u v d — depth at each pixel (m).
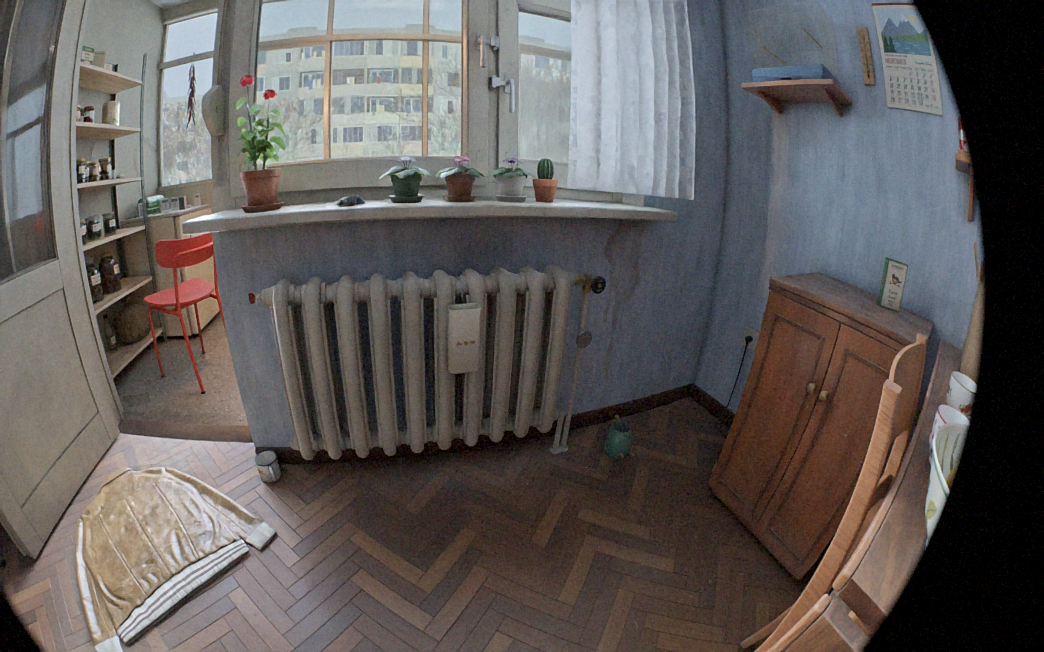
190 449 1.213
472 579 0.843
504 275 1.070
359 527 1.006
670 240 1.348
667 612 0.642
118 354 1.643
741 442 0.882
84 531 0.631
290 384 0.992
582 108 0.876
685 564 0.773
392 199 1.035
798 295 0.703
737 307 1.341
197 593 0.649
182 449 1.201
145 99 2.002
